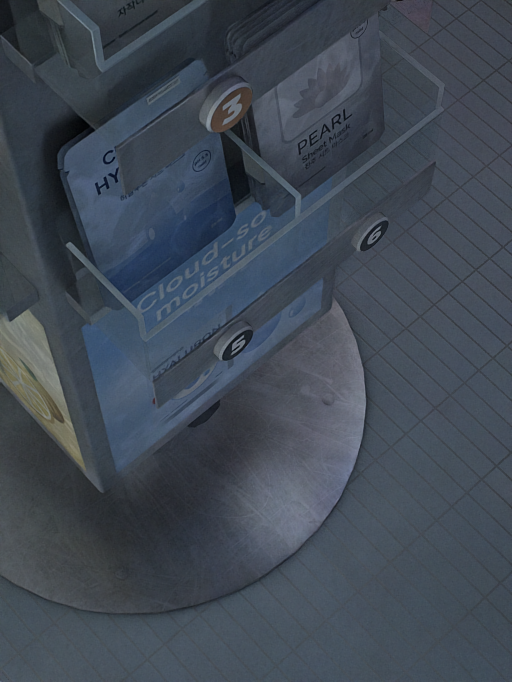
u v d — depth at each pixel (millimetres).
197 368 986
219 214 986
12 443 1592
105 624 1505
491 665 1484
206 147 929
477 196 1765
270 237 932
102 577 1518
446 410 1624
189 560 1527
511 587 1524
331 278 1354
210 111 727
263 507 1556
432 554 1542
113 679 1477
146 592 1510
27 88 784
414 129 974
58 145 848
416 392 1635
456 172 1782
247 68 736
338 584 1526
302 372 1635
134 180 734
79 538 1539
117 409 1201
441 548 1545
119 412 1208
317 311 1392
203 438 1595
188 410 1326
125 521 1548
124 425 1238
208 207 971
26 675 1479
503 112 1826
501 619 1508
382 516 1563
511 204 1759
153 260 963
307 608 1513
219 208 982
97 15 692
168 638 1497
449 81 1850
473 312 1686
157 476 1573
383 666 1483
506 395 1634
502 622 1506
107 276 940
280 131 947
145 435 1291
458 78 1853
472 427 1614
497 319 1681
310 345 1652
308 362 1641
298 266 993
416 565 1536
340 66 950
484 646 1494
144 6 711
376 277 1709
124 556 1529
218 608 1513
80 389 1119
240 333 976
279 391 1624
